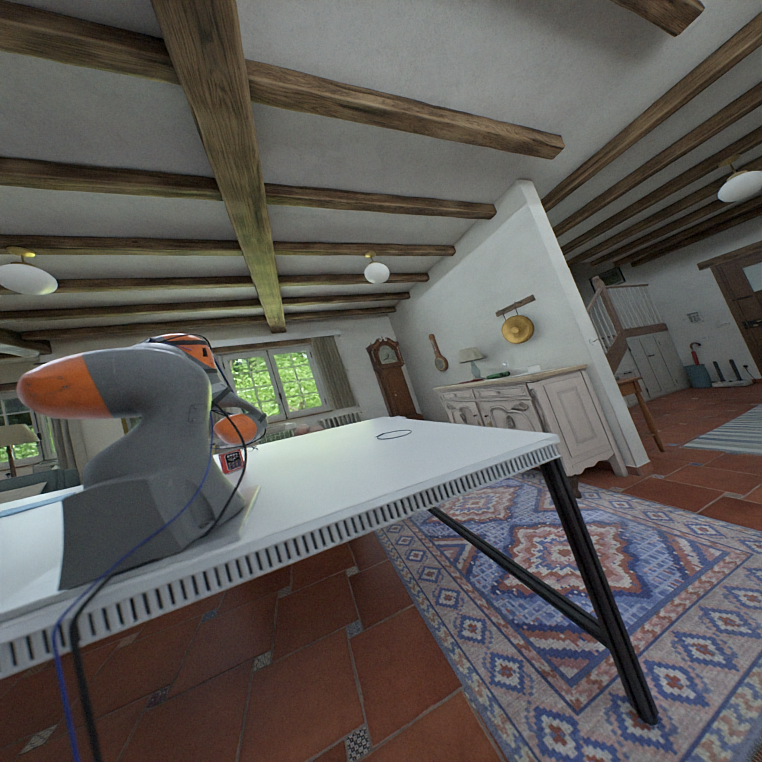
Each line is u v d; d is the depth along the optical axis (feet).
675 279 12.903
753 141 5.885
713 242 11.538
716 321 12.078
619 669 1.960
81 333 9.280
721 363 12.289
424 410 13.813
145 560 1.145
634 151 5.846
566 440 5.153
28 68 2.883
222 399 2.756
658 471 5.448
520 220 6.205
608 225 8.641
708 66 4.108
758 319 10.975
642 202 7.764
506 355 7.722
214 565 1.118
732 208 9.549
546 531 4.191
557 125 4.826
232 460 2.948
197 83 2.840
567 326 5.886
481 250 7.501
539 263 6.073
